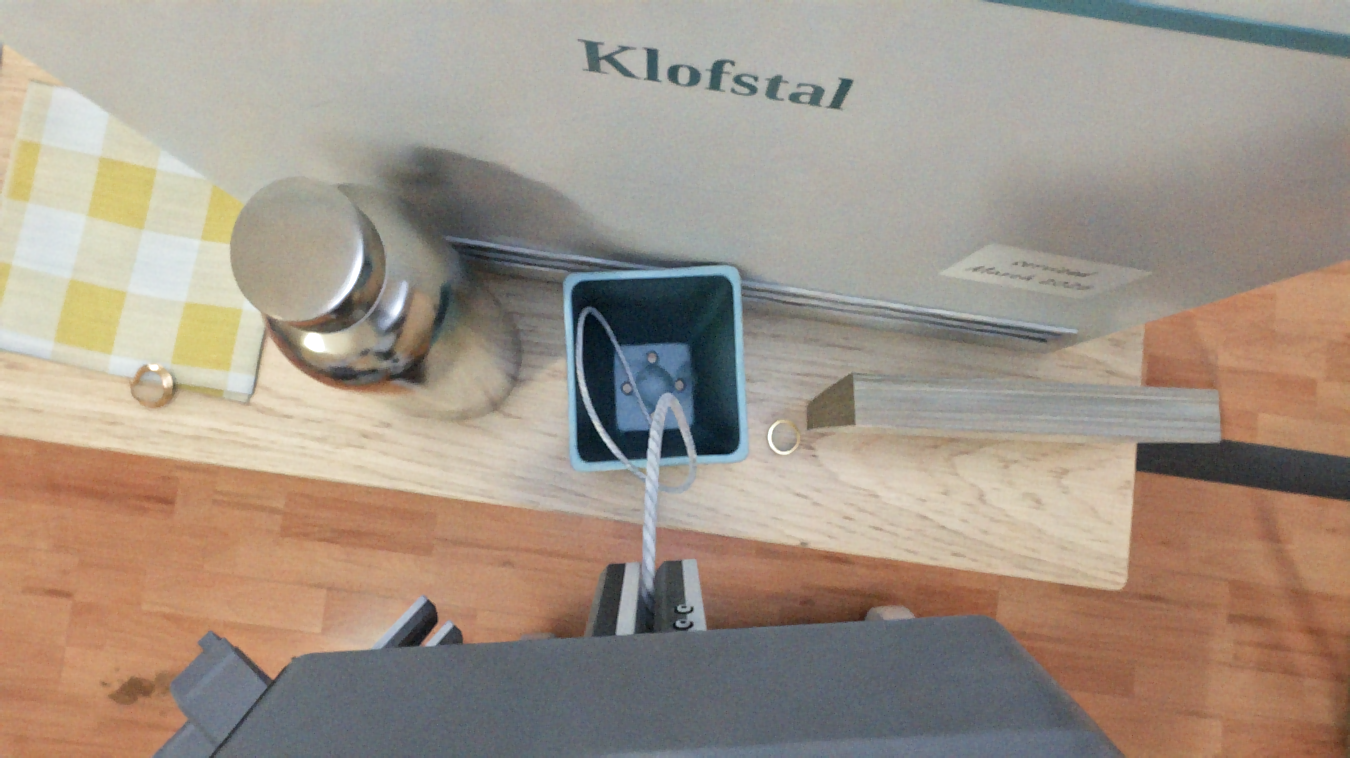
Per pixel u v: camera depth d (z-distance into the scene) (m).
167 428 0.427
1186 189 0.219
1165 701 1.174
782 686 0.080
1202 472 1.196
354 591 1.145
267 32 0.203
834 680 0.081
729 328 0.366
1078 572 0.439
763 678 0.082
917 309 0.379
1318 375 1.219
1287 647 1.186
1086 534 0.440
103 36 0.218
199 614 1.135
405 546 1.152
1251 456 1.197
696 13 0.169
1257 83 0.166
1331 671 1.186
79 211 0.432
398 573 1.149
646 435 0.427
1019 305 0.355
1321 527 1.202
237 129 0.275
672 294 0.380
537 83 0.210
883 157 0.225
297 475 0.429
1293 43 0.150
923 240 0.289
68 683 1.122
